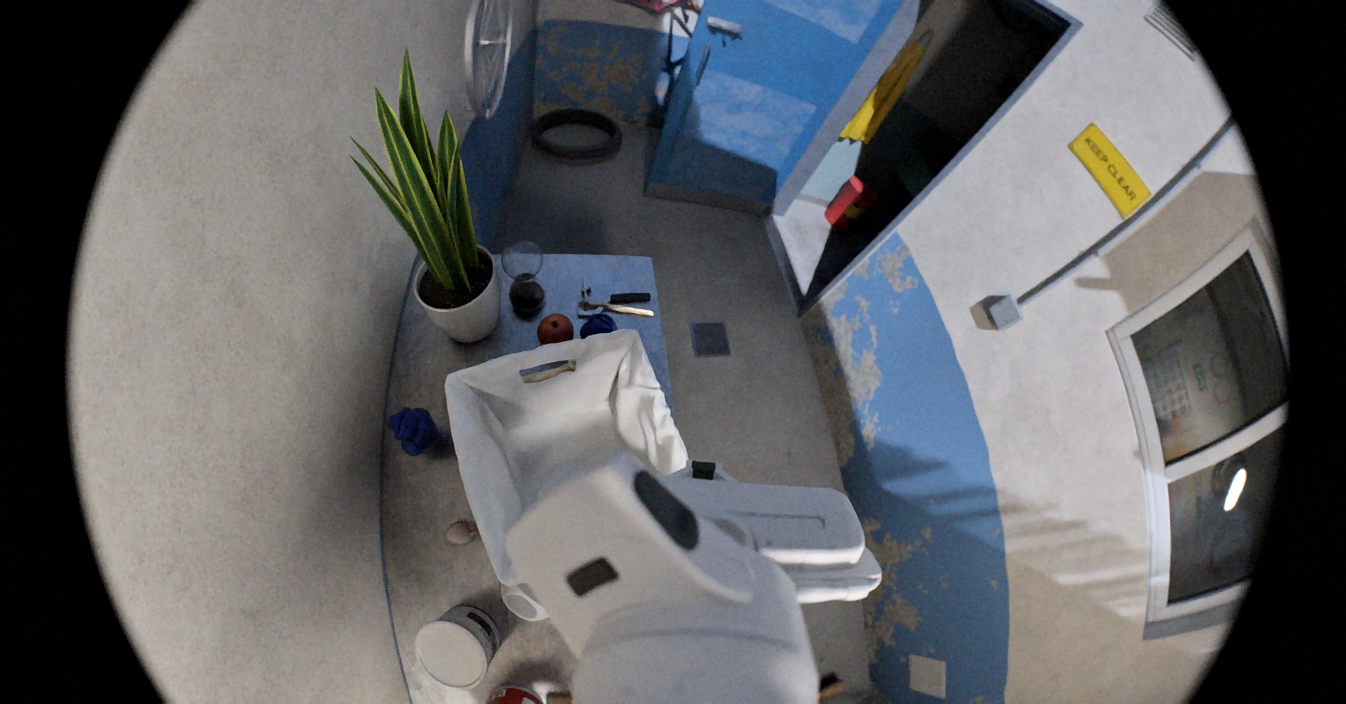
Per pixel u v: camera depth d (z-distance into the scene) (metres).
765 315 1.961
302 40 0.115
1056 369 0.675
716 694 0.064
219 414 0.135
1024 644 0.579
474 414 0.404
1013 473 0.810
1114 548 0.389
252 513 0.159
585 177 2.034
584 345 0.433
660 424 0.428
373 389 0.470
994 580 0.793
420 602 0.395
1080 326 0.585
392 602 0.376
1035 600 0.608
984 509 0.902
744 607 0.093
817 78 1.335
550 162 2.018
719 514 0.166
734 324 1.870
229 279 0.143
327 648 0.197
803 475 1.631
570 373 0.484
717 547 0.113
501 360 0.391
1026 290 0.762
